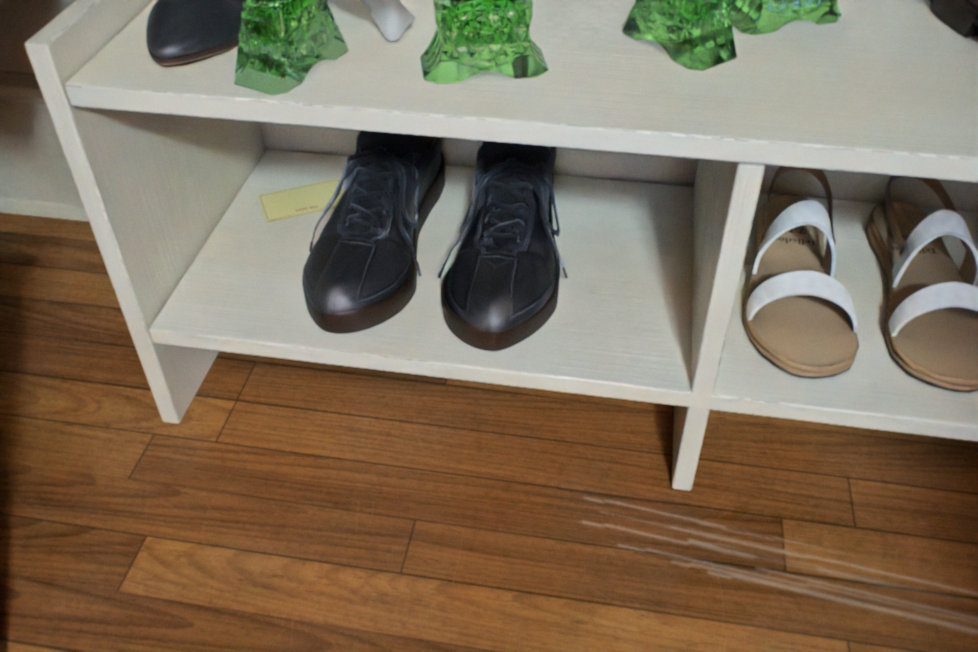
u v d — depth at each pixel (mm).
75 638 743
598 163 991
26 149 1115
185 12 686
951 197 946
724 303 692
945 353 772
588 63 680
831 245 816
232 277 877
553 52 693
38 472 869
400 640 739
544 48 698
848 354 768
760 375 775
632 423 908
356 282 791
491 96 644
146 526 823
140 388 949
